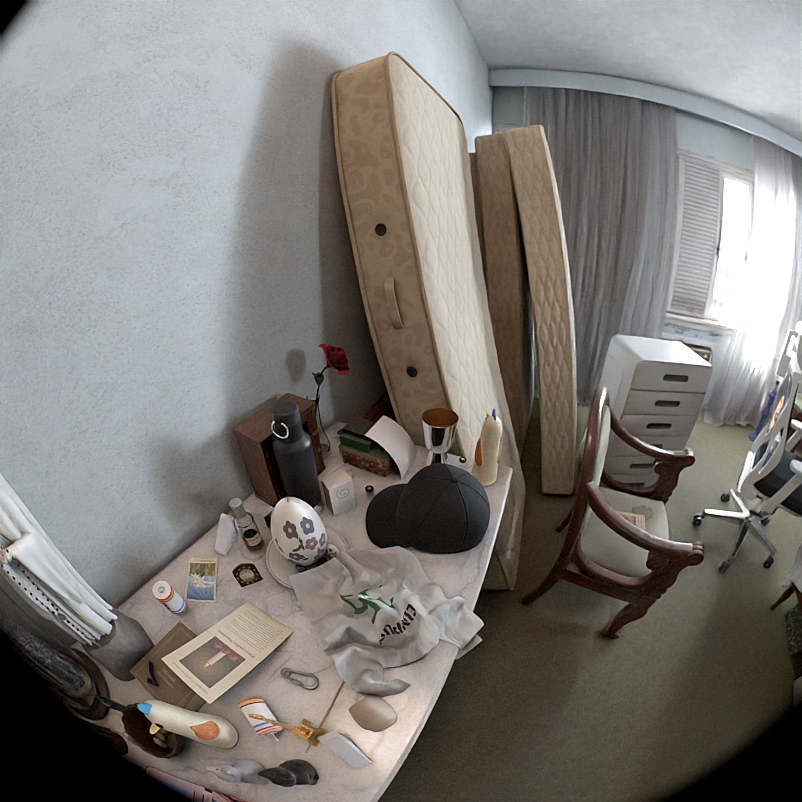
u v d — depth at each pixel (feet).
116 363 1.083
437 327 2.507
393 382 2.714
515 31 4.753
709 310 7.164
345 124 2.134
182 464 1.491
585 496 2.484
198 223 1.447
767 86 2.721
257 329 2.046
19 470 0.456
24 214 0.468
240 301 1.865
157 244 1.229
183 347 1.491
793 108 2.666
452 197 3.097
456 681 2.220
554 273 4.246
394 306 2.429
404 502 1.784
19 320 0.535
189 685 0.471
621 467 4.901
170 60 0.873
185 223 1.366
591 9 3.328
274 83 1.607
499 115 7.765
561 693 1.866
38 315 0.638
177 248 1.354
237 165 1.589
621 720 1.201
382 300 2.493
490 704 1.874
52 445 0.685
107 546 0.866
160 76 0.873
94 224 0.855
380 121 2.042
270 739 0.428
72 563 0.591
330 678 0.866
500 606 3.274
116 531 0.957
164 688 0.400
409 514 1.698
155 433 1.317
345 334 3.128
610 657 2.191
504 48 5.586
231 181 1.585
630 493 3.713
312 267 2.502
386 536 1.774
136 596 0.882
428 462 2.444
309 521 1.436
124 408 1.129
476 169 4.990
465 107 5.479
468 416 2.864
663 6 2.403
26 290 0.559
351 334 3.233
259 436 1.739
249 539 1.471
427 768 1.015
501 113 7.726
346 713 0.687
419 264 2.299
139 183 1.029
